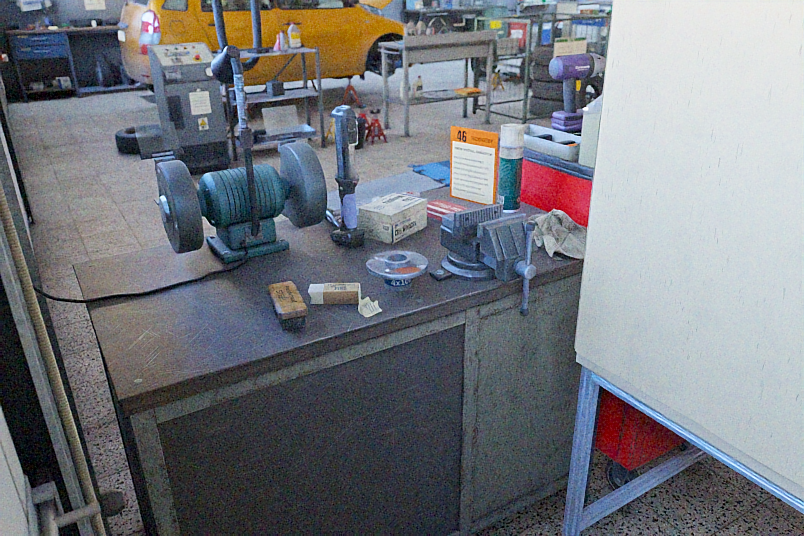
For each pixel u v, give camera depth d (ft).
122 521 6.405
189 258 5.240
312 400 4.271
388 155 19.086
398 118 23.917
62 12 29.448
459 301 4.573
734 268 3.491
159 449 3.778
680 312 3.846
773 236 3.256
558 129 6.875
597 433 6.405
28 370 2.313
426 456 5.055
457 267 4.814
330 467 4.568
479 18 22.881
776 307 3.326
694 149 3.507
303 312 4.109
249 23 22.829
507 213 6.077
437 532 5.471
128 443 5.008
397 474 4.956
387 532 5.136
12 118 25.235
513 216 4.578
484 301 4.703
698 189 3.546
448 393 4.930
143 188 16.530
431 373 4.758
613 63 3.831
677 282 3.809
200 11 21.914
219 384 3.802
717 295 3.618
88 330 9.899
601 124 4.016
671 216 3.733
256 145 18.998
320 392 4.282
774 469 3.555
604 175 4.085
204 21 22.054
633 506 6.464
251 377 3.938
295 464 4.391
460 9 37.712
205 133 17.138
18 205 4.787
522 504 5.949
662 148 3.686
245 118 4.704
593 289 4.398
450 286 4.688
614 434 6.197
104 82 29.794
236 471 4.155
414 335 4.510
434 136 21.191
